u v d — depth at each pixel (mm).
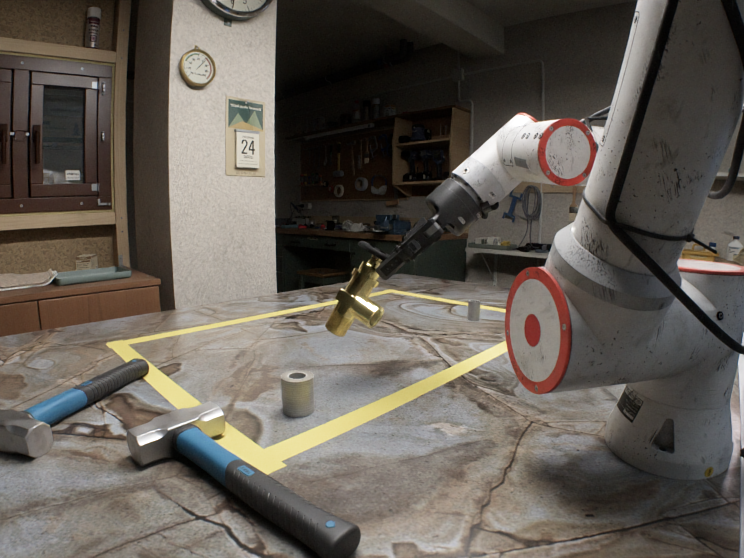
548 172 475
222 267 1374
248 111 1368
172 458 419
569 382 340
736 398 527
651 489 356
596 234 308
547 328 353
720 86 215
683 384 371
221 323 966
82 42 1312
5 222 1173
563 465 413
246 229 1423
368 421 521
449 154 2859
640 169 265
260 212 1455
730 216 1926
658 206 268
